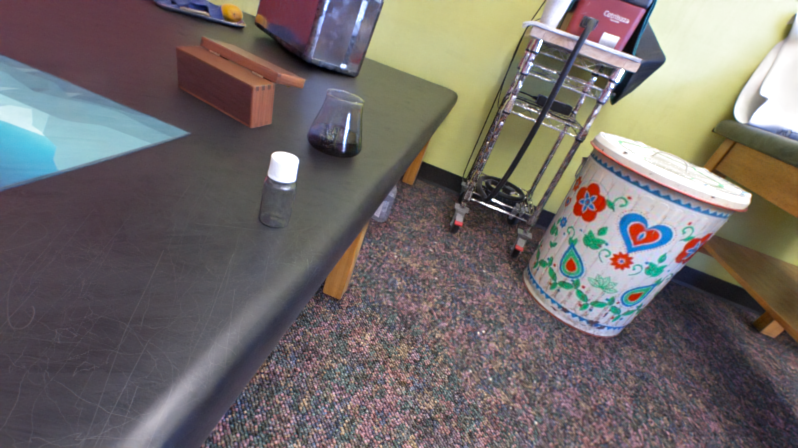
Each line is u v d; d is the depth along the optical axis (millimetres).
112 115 556
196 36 1126
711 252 1453
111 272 323
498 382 1010
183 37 1069
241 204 468
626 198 1115
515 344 1159
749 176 1308
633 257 1151
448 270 1392
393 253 1376
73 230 350
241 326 321
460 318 1185
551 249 1346
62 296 291
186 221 409
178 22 1209
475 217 1854
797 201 1100
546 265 1359
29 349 252
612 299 1233
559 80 1255
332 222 500
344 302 1090
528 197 1794
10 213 344
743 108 1503
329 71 1278
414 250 1436
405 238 1489
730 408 1211
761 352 1581
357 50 1250
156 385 257
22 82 556
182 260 360
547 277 1350
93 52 752
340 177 617
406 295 1200
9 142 429
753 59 1489
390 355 978
